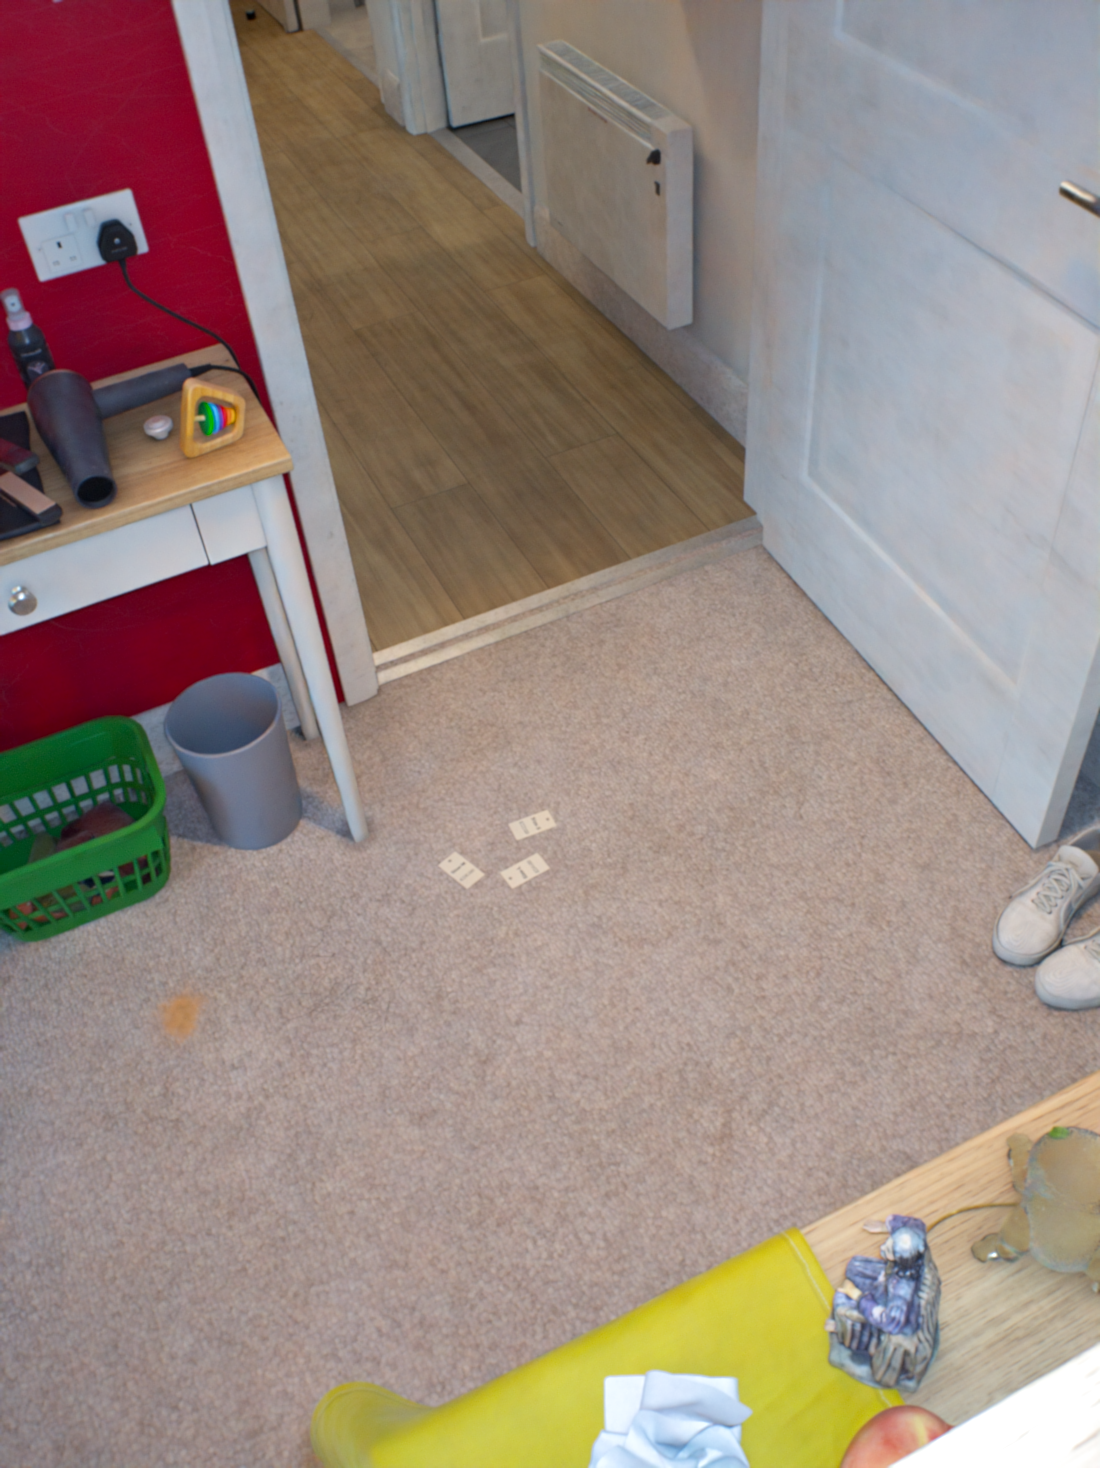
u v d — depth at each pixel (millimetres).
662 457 2880
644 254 2826
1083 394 1627
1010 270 1674
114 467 1656
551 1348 1617
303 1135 1839
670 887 2088
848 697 2345
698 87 2547
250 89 4577
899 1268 719
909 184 1794
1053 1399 282
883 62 1756
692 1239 1699
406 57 4019
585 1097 1850
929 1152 1756
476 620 2551
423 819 2221
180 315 1825
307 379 1974
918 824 2139
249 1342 1646
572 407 3039
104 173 1660
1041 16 1462
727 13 2362
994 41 1546
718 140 2553
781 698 2355
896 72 1736
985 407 1813
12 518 1582
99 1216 1775
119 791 2309
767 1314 808
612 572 2620
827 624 2478
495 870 2136
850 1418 763
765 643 2455
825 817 2163
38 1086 1919
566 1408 778
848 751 2257
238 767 2038
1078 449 1661
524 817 2208
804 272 2130
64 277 1722
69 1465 1556
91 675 2149
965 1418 759
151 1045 1955
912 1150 1760
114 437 1704
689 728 2321
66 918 2076
